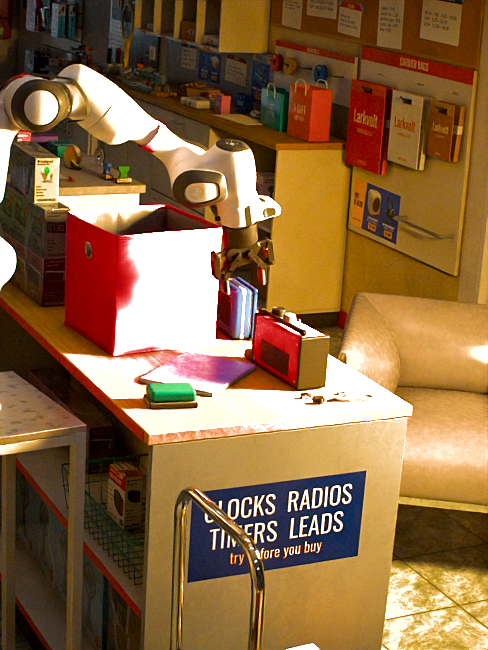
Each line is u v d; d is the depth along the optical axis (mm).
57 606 3617
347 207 6631
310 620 3006
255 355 3146
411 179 6088
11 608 3311
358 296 4544
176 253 3164
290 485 2880
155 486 2744
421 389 4452
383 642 3822
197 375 3031
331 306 6749
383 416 2932
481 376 4435
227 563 2869
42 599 3648
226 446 2787
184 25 7596
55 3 9835
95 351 3182
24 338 3925
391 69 6167
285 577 2943
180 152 2996
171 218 3407
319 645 3037
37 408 2943
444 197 5867
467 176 5730
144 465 3532
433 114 5784
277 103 6739
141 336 3175
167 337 3214
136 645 3162
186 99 7403
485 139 5607
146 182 7853
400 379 4501
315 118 6478
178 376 3016
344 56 6525
